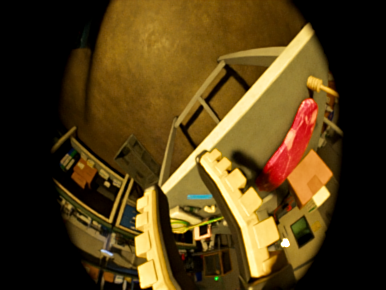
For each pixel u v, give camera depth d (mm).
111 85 674
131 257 1060
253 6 436
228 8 470
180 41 601
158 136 1038
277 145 179
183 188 225
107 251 829
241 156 184
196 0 440
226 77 773
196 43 619
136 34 513
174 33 563
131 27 473
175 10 470
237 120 143
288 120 145
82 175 789
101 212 1055
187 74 744
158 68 690
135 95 775
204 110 929
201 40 608
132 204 1605
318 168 174
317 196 164
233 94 858
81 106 678
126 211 973
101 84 640
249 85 811
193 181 212
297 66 91
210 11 489
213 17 514
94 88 635
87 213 560
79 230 632
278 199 410
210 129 1047
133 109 841
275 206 419
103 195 1214
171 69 709
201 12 492
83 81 557
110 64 577
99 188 1083
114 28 433
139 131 979
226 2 445
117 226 785
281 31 503
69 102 594
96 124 841
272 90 116
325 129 862
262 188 242
